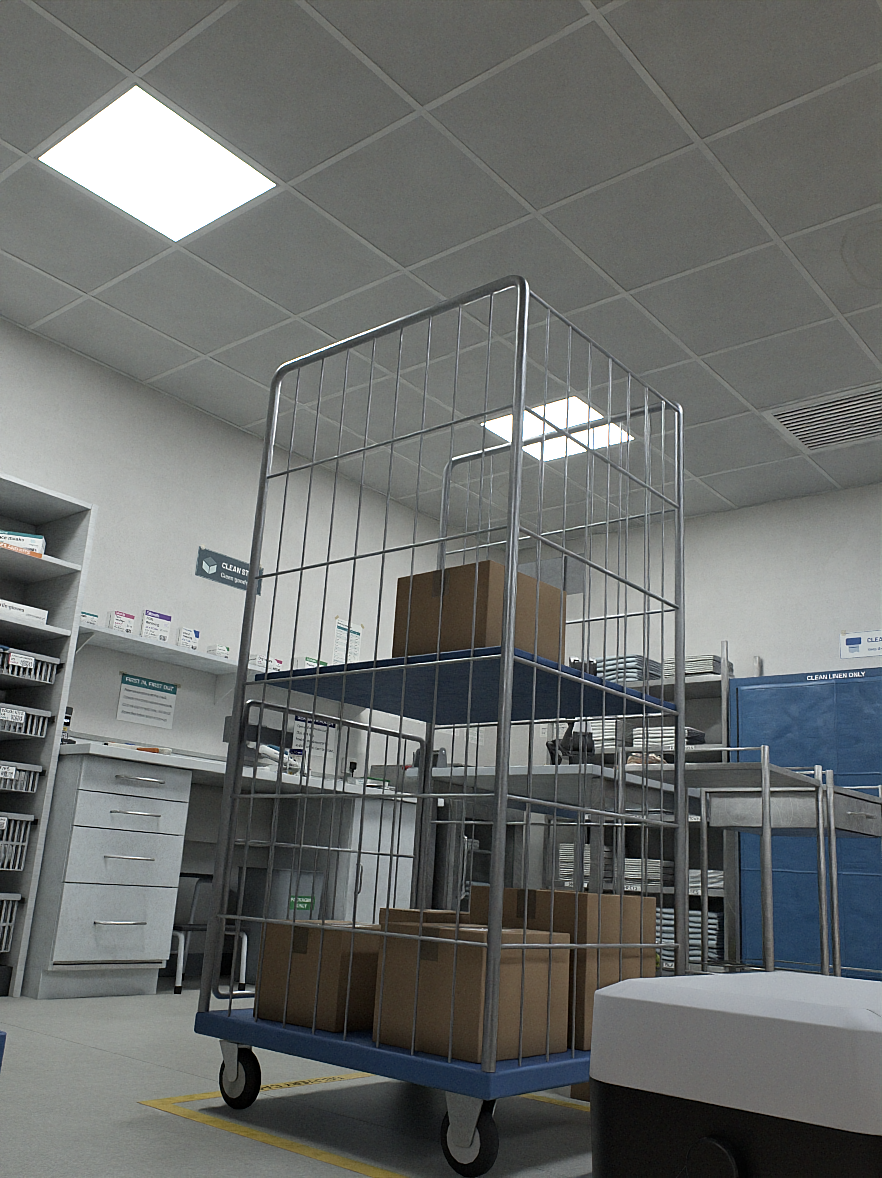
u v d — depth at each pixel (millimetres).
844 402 4686
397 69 2940
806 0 2628
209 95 3087
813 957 4590
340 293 4091
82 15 2825
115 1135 1911
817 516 5723
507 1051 1877
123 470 4821
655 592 6268
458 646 2084
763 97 2953
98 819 3856
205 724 4997
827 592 5580
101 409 4771
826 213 3429
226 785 2364
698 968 5071
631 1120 937
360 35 2830
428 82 2981
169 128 3234
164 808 4082
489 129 3150
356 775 5738
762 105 2983
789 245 3608
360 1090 2461
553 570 2803
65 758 3920
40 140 3330
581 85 2954
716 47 2791
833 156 3167
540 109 3055
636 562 6407
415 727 6167
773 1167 851
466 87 2986
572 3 2683
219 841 2330
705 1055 909
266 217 3646
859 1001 949
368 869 4903
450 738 6405
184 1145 1874
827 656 5494
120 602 4719
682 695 2454
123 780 3958
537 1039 1947
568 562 2778
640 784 3323
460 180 3387
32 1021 3158
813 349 4270
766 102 2971
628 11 2696
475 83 2969
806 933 4629
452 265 3856
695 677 5466
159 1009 3602
